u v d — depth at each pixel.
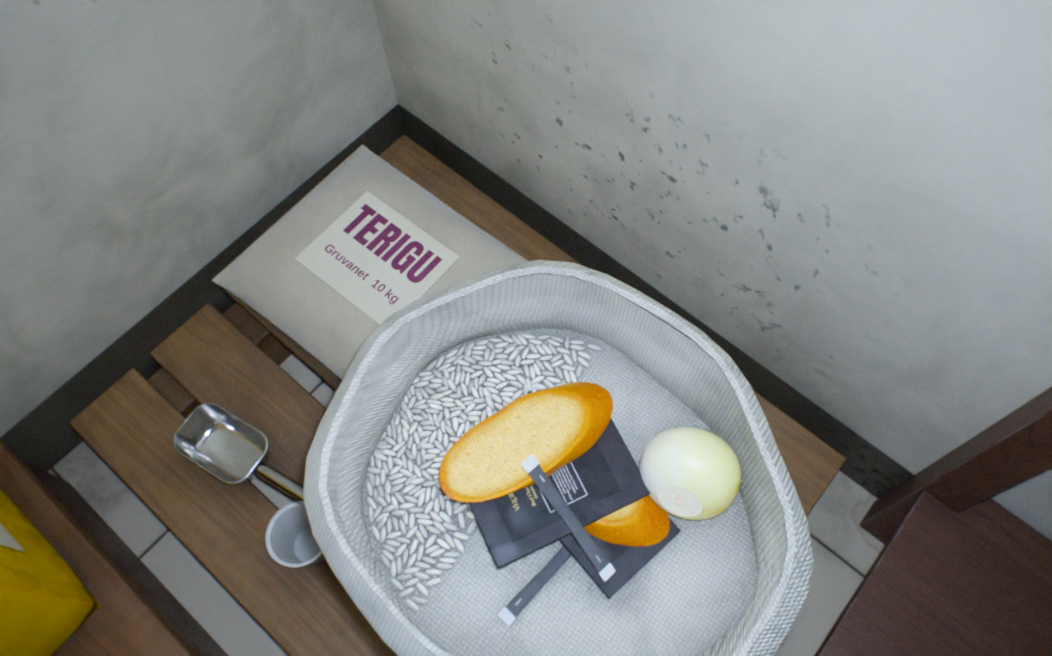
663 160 0.850
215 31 0.872
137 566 0.988
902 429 0.909
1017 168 0.567
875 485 1.049
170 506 0.951
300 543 0.930
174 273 1.047
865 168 0.664
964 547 0.847
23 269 0.859
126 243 0.952
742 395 0.587
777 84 0.664
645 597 0.623
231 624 0.997
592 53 0.802
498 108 1.012
